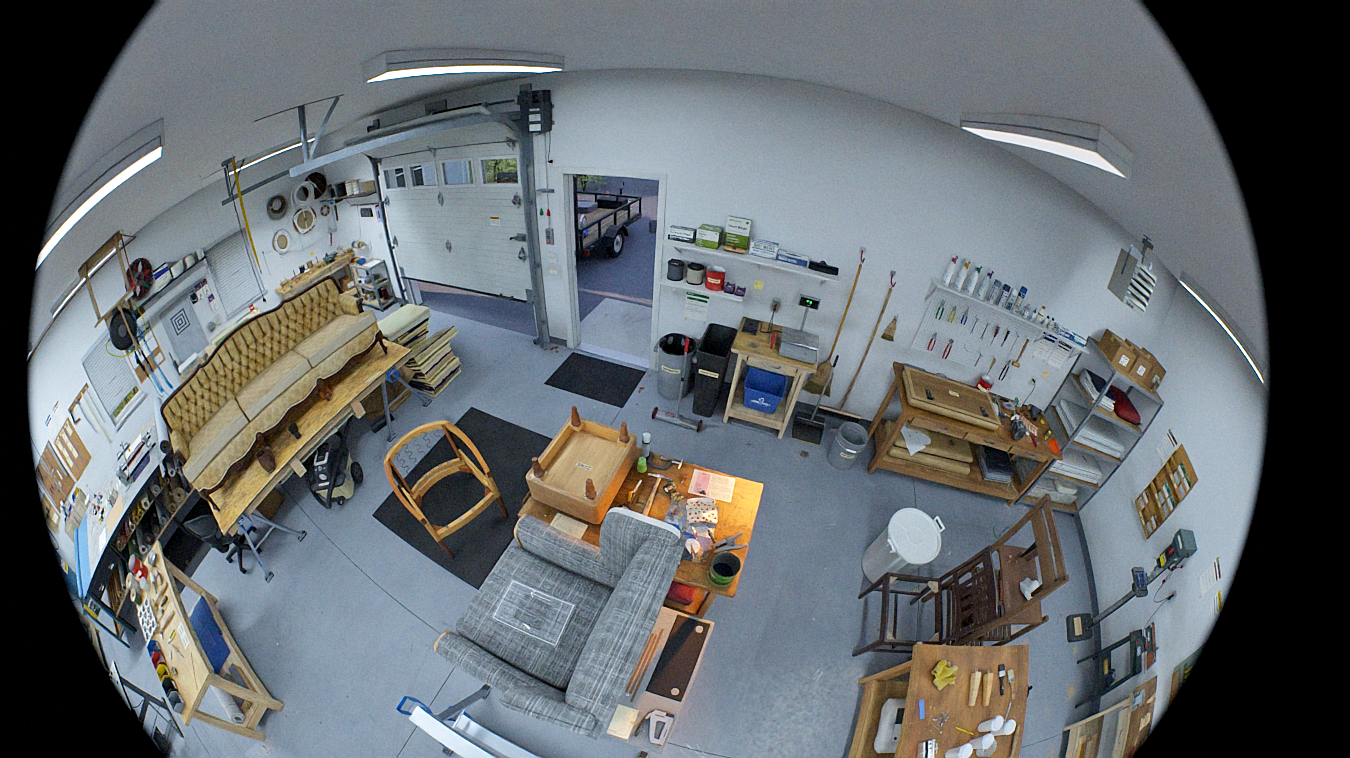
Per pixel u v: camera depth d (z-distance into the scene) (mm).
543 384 3985
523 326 4847
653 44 1414
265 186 3340
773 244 2843
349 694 1377
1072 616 1458
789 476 3161
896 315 2870
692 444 3433
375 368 2949
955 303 2544
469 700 1457
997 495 2677
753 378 3632
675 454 3338
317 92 1010
